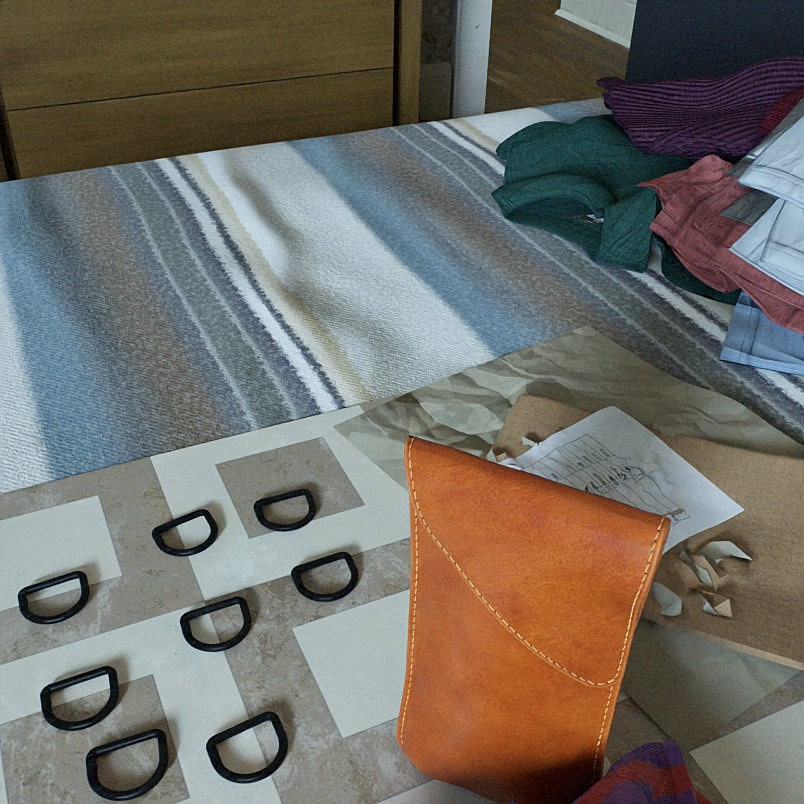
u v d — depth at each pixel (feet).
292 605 1.541
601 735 1.130
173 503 1.727
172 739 1.336
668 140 2.965
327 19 6.899
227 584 1.573
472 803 1.271
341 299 2.346
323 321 2.260
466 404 1.996
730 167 2.677
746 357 2.137
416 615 1.168
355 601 1.551
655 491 1.744
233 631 1.494
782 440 1.894
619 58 11.438
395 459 1.843
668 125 3.085
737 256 2.291
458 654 1.112
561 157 2.951
